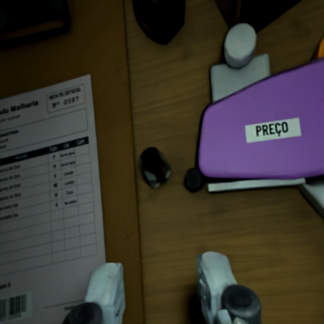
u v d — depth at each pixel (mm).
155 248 261
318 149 205
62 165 291
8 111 315
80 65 304
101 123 288
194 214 257
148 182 272
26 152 303
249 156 216
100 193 276
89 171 283
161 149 273
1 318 282
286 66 256
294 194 240
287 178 209
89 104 293
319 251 230
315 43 253
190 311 247
